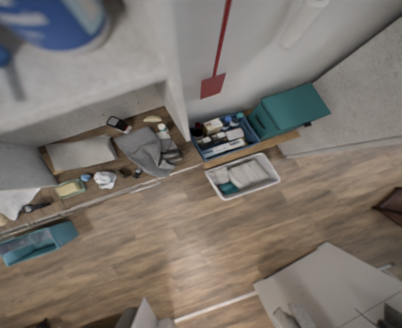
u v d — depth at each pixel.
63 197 0.559
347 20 0.457
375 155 1.451
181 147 0.574
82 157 0.571
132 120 0.580
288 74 0.696
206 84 0.496
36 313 1.388
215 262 1.406
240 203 1.432
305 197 1.433
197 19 0.300
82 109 0.444
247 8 0.313
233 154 1.004
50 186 0.549
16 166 0.469
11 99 0.164
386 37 0.512
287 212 1.427
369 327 0.795
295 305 0.935
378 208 1.368
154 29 0.120
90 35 0.151
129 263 1.408
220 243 1.414
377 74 0.579
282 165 1.449
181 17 0.286
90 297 1.394
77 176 0.570
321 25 0.441
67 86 0.165
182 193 1.439
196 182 1.443
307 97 0.715
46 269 1.408
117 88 0.171
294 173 1.445
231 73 0.531
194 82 0.509
